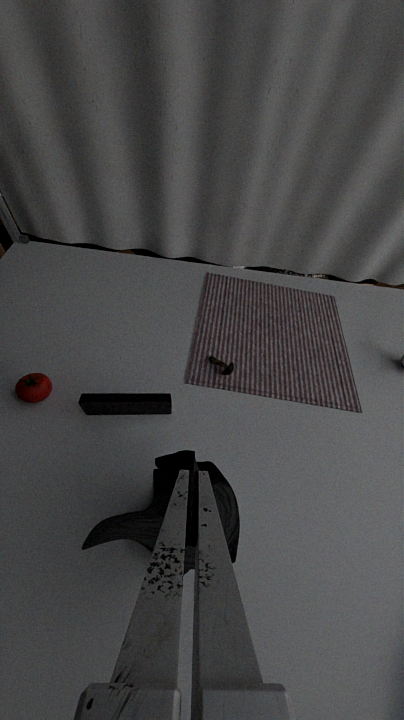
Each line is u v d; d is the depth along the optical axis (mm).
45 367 540
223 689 56
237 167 605
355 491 482
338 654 357
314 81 501
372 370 654
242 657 64
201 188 657
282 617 370
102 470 445
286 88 505
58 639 330
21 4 437
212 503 112
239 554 404
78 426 481
